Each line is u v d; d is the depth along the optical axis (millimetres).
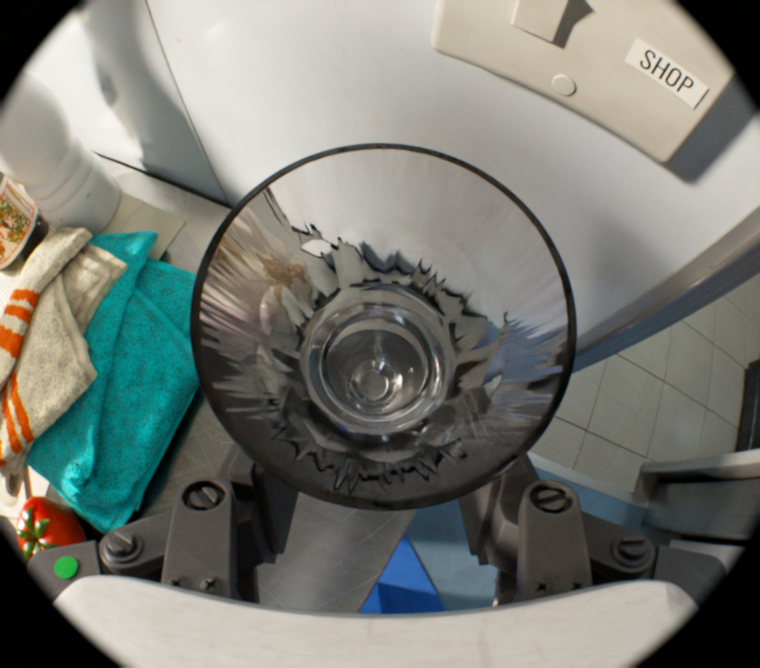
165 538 58
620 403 1122
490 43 76
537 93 93
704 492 746
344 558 185
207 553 51
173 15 109
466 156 131
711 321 1250
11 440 132
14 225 192
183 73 145
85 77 171
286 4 95
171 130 201
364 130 143
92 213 227
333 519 193
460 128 121
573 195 121
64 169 184
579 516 59
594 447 1070
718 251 96
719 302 1288
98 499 150
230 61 130
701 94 53
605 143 95
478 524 79
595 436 1083
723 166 72
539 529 57
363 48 105
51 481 149
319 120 147
